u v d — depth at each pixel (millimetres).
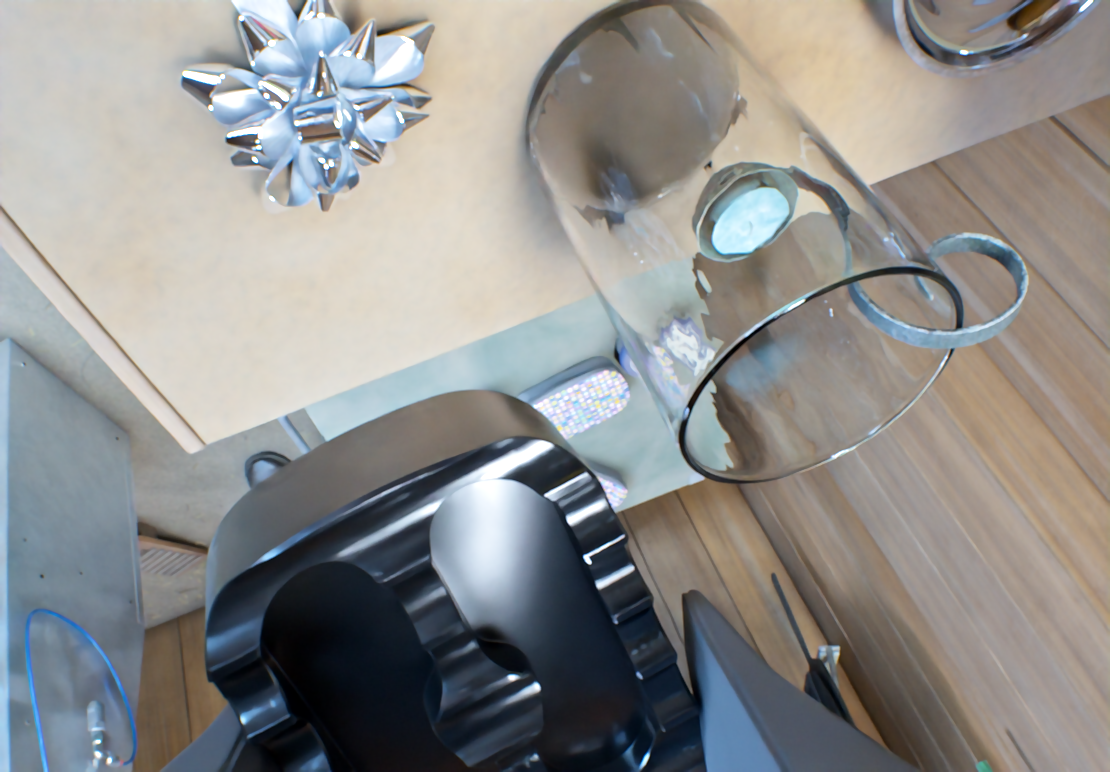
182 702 2187
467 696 129
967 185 868
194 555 2098
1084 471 862
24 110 383
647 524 2204
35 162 402
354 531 117
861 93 523
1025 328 865
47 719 1215
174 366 516
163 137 413
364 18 401
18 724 1158
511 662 132
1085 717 1024
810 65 497
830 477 1554
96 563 1490
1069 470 882
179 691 2204
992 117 571
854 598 1685
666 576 2123
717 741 139
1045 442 905
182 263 466
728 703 130
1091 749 1036
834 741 112
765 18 465
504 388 1188
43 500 1426
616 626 136
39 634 1277
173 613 2301
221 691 121
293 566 116
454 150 466
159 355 507
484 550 129
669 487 1521
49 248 436
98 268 453
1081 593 944
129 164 417
